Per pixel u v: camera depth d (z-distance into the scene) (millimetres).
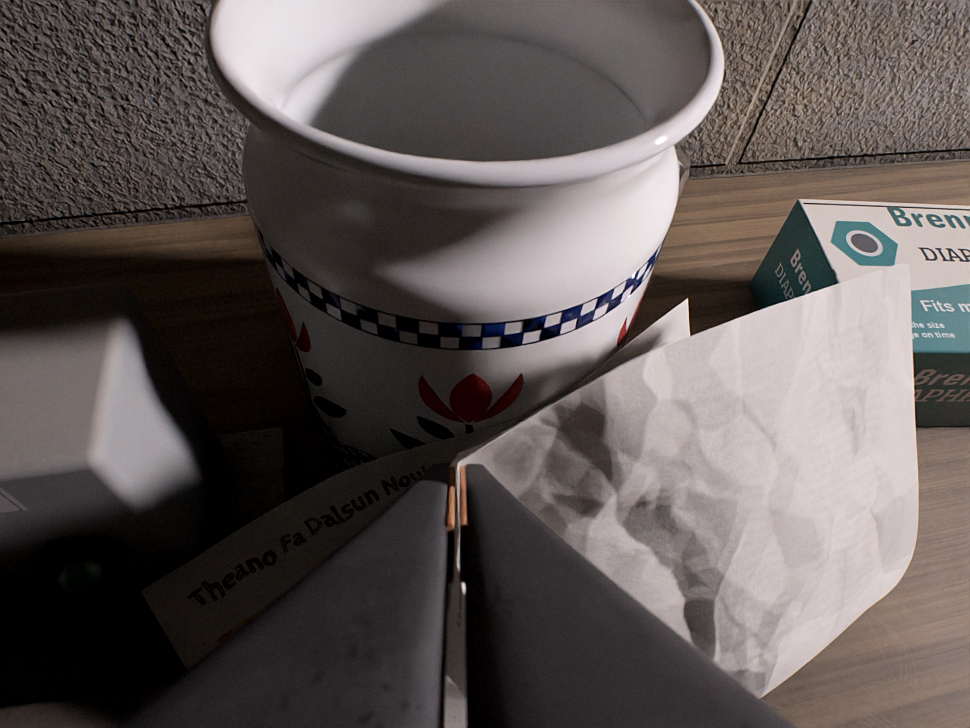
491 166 128
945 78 375
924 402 278
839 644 237
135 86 289
